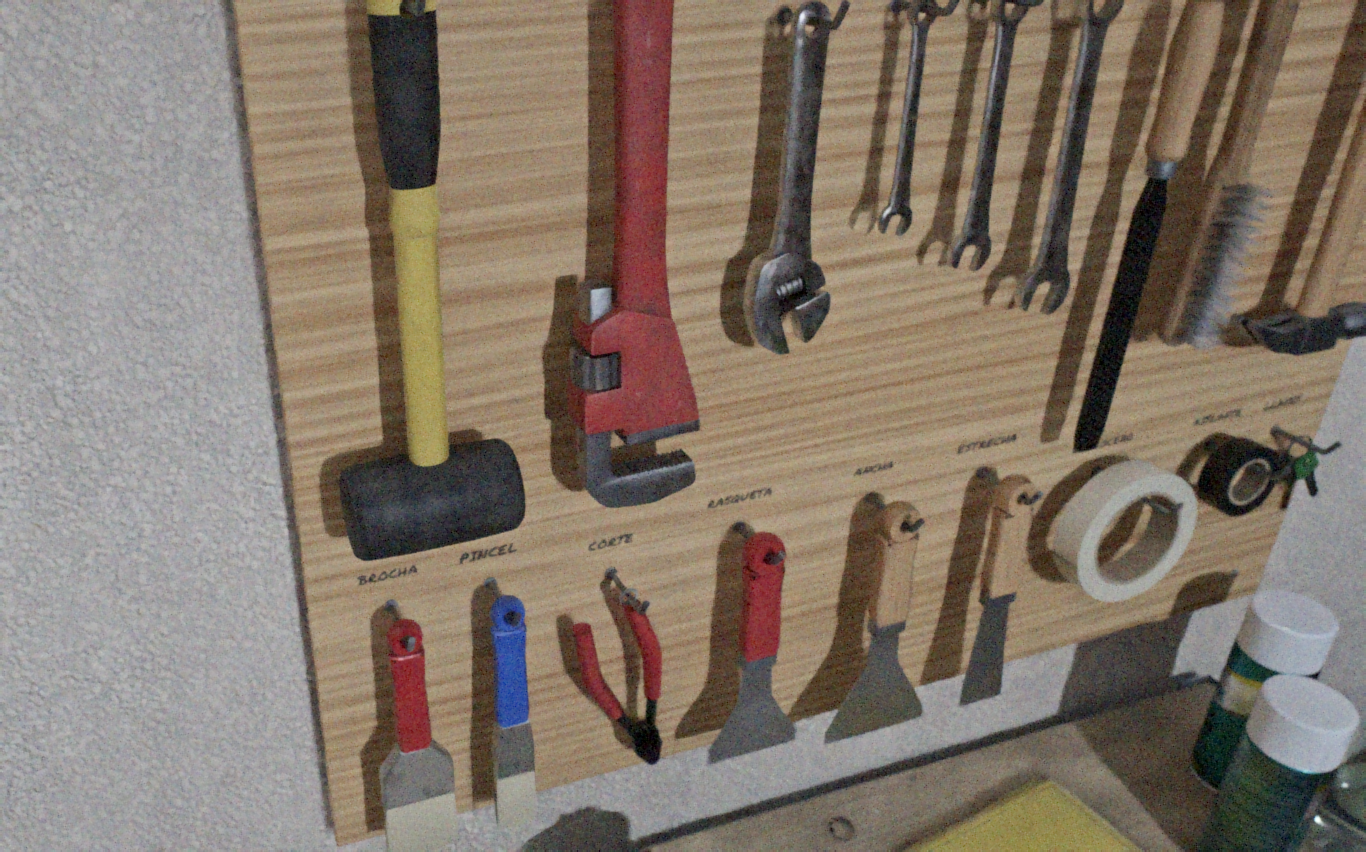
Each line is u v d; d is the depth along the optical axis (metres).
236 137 0.617
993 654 0.904
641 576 0.815
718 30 0.641
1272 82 0.731
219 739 0.804
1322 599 1.159
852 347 0.777
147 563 0.721
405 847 0.794
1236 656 0.960
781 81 0.668
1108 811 0.992
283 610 0.770
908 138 0.677
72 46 0.572
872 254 0.746
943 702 1.044
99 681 0.751
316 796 0.858
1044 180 0.762
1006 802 0.990
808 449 0.808
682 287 0.713
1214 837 0.914
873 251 0.745
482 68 0.610
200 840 0.843
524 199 0.652
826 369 0.779
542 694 0.839
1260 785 0.865
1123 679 1.116
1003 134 0.734
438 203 0.637
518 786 0.800
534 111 0.630
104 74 0.582
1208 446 0.939
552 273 0.680
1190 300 0.803
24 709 0.743
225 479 0.711
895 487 0.852
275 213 0.611
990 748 1.059
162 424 0.681
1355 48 0.792
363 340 0.662
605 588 0.810
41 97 0.578
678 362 0.668
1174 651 1.120
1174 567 1.005
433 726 0.820
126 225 0.620
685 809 1.000
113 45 0.577
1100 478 0.875
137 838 0.823
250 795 0.837
